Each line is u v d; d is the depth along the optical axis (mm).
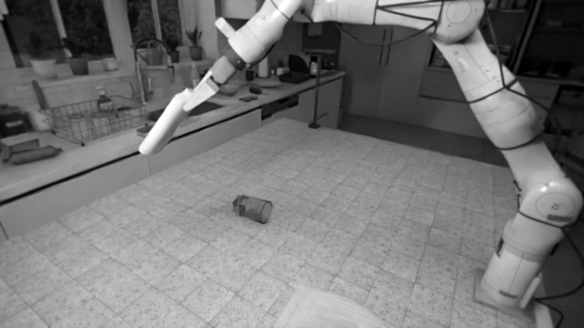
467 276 803
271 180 1226
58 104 1638
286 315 674
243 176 1246
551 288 1894
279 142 1595
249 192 1137
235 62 654
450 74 4191
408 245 905
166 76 2181
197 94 638
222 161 1364
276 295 724
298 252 859
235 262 815
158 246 858
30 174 1129
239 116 2102
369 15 588
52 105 1615
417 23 561
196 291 725
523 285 677
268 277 773
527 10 3688
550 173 615
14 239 860
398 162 1430
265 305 698
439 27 550
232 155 1426
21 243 847
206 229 934
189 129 1699
